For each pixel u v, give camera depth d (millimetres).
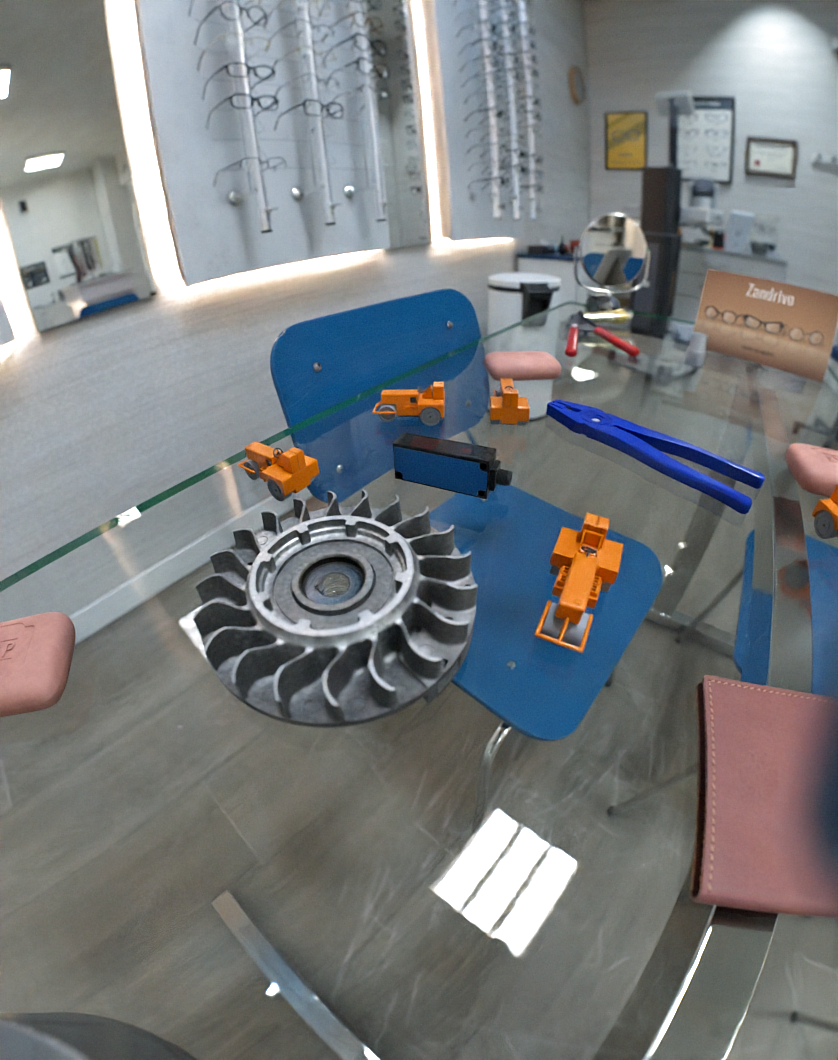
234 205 954
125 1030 56
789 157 1692
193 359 1123
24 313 763
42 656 175
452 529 227
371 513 273
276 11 787
